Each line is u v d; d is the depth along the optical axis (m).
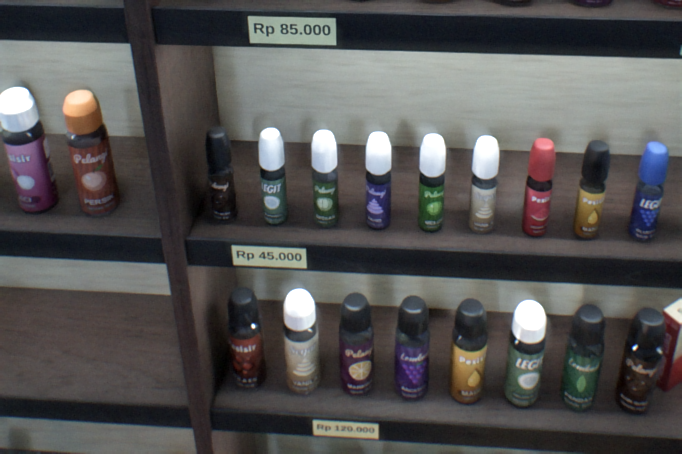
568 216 0.718
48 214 0.730
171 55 0.643
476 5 0.598
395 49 0.592
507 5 0.597
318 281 0.903
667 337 0.787
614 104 0.767
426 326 0.767
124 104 0.811
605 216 0.717
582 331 0.750
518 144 0.797
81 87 0.805
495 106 0.778
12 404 0.817
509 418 0.790
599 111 0.772
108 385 0.828
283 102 0.795
